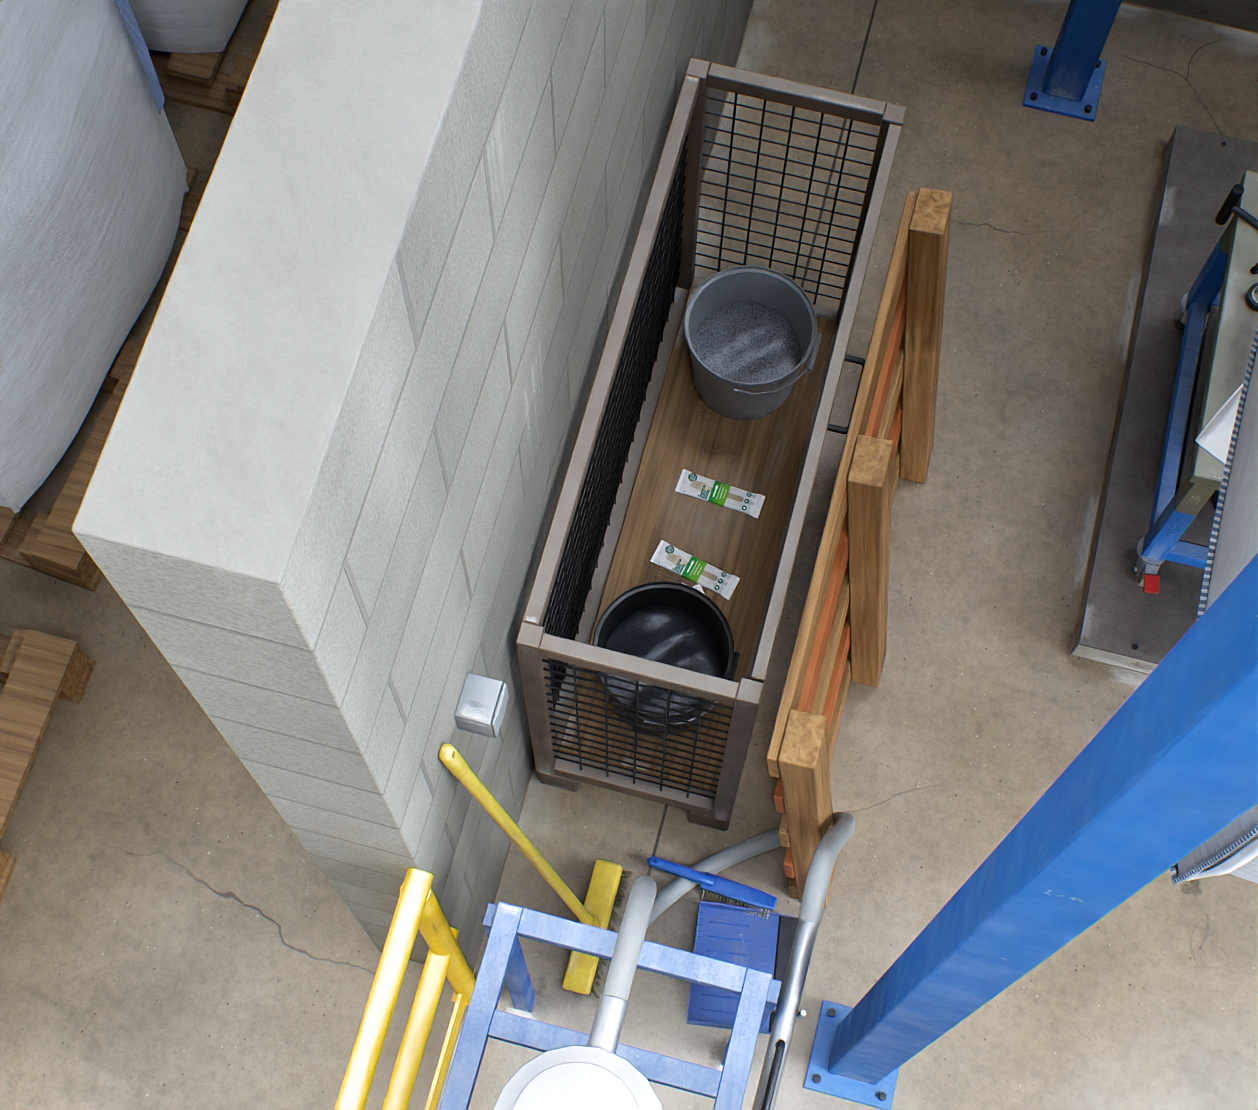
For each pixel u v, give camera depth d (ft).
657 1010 12.867
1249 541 8.350
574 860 13.221
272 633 6.090
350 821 8.770
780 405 13.787
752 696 10.342
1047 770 13.485
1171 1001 12.927
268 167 6.060
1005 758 13.512
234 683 6.856
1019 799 13.409
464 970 11.762
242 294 5.899
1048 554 14.063
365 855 9.521
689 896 13.142
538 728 12.010
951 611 13.897
